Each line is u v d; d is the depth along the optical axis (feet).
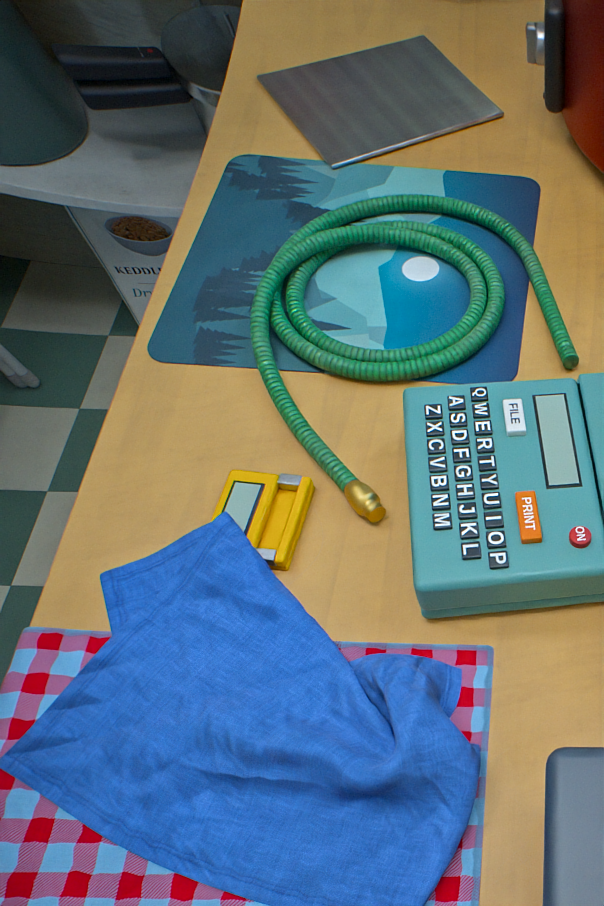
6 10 4.262
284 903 1.206
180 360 1.700
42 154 4.459
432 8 2.449
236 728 1.265
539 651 1.445
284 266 1.747
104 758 1.286
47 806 1.248
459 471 1.447
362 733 1.296
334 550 1.511
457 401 1.524
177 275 1.827
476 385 1.558
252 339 1.681
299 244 1.773
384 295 1.835
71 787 1.261
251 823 1.258
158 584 1.443
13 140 4.371
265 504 1.506
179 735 1.273
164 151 4.665
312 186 2.005
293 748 1.234
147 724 1.305
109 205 4.443
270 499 1.516
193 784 1.266
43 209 5.639
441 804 1.243
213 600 1.422
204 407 1.649
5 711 1.311
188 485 1.555
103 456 1.573
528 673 1.422
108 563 1.462
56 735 1.298
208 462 1.584
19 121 4.344
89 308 5.818
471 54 2.354
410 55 2.300
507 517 1.418
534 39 2.033
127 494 1.535
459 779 1.241
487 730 1.363
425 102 2.194
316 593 1.465
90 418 5.346
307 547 1.510
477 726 1.365
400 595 1.477
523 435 1.508
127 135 4.691
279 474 1.583
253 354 1.722
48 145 4.458
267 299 1.709
